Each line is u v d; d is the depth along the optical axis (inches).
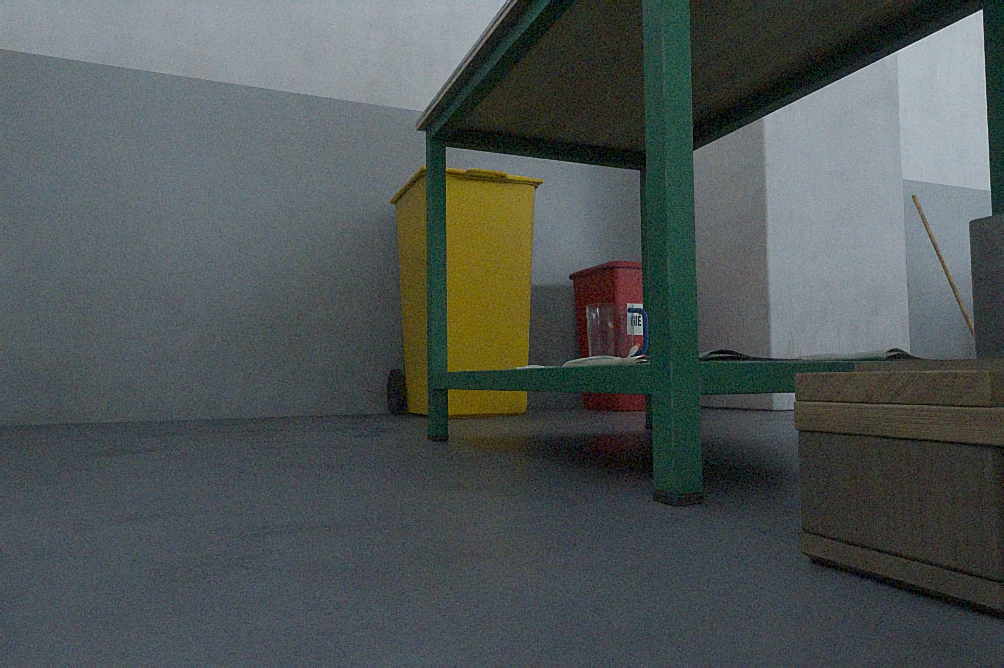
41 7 99.34
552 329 128.12
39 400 96.51
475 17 125.60
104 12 102.39
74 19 100.84
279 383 108.87
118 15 103.08
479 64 52.22
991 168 40.94
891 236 119.12
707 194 121.74
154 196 103.51
